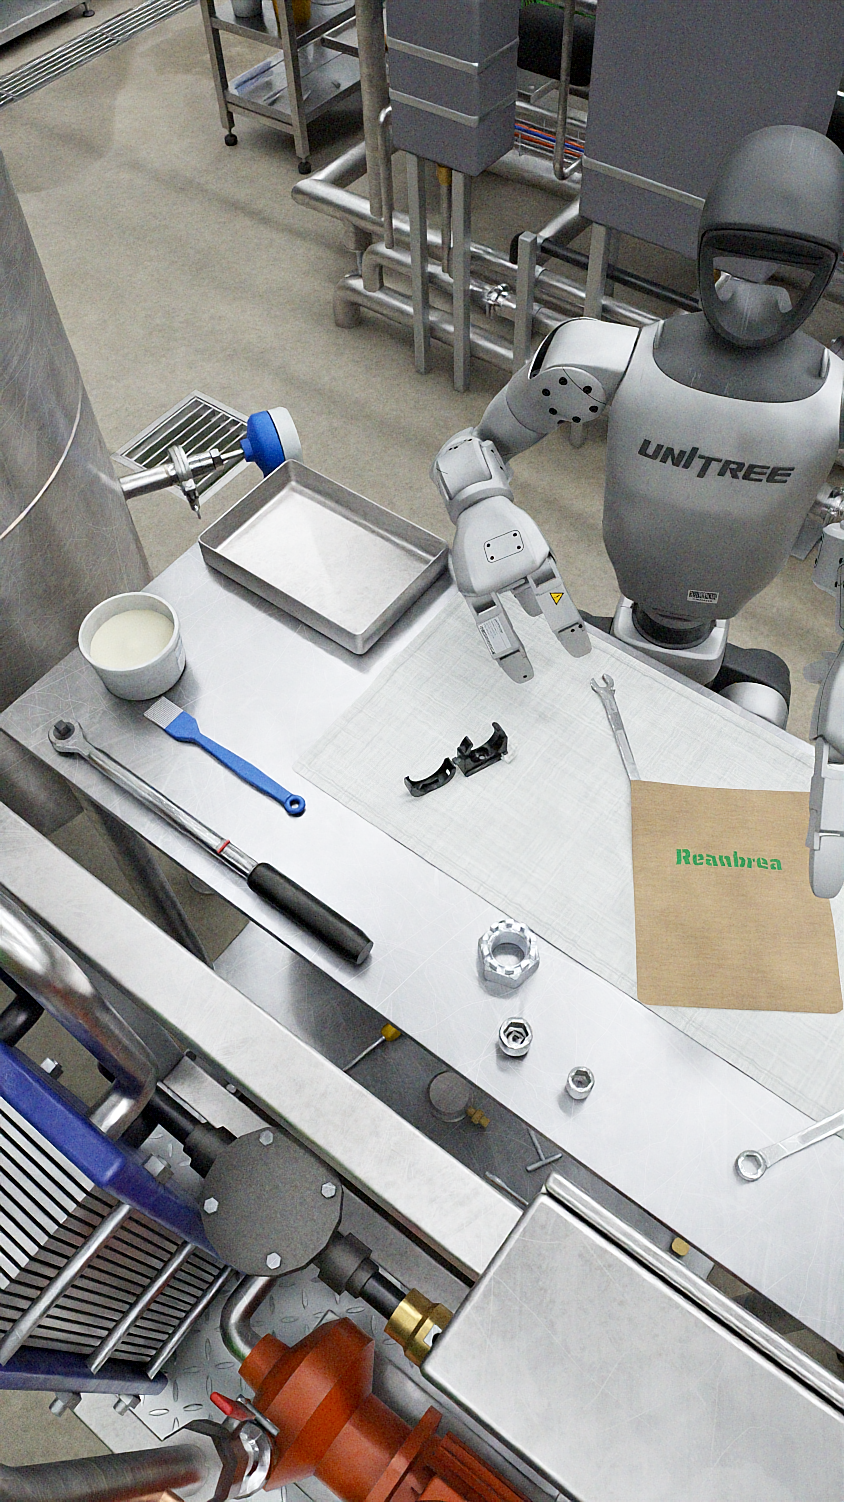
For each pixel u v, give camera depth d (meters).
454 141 2.078
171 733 0.997
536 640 1.051
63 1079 1.731
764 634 2.179
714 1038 0.835
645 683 1.019
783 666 1.287
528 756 0.976
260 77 3.136
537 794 0.958
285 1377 1.082
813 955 0.865
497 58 1.960
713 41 1.634
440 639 1.055
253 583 1.078
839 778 0.680
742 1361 0.466
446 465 0.945
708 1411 0.456
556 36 2.203
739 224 0.759
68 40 3.720
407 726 1.001
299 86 2.958
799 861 0.912
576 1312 0.479
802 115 1.634
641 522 1.036
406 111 2.097
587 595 2.248
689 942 0.877
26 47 3.705
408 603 1.069
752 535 1.004
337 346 2.716
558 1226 0.499
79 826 1.984
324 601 1.084
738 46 1.616
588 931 0.886
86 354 2.733
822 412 0.905
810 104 1.625
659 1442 0.450
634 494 1.008
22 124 3.399
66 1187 0.826
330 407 2.590
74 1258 0.837
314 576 1.103
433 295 2.821
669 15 1.647
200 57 3.606
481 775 0.970
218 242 2.986
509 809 0.950
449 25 1.899
